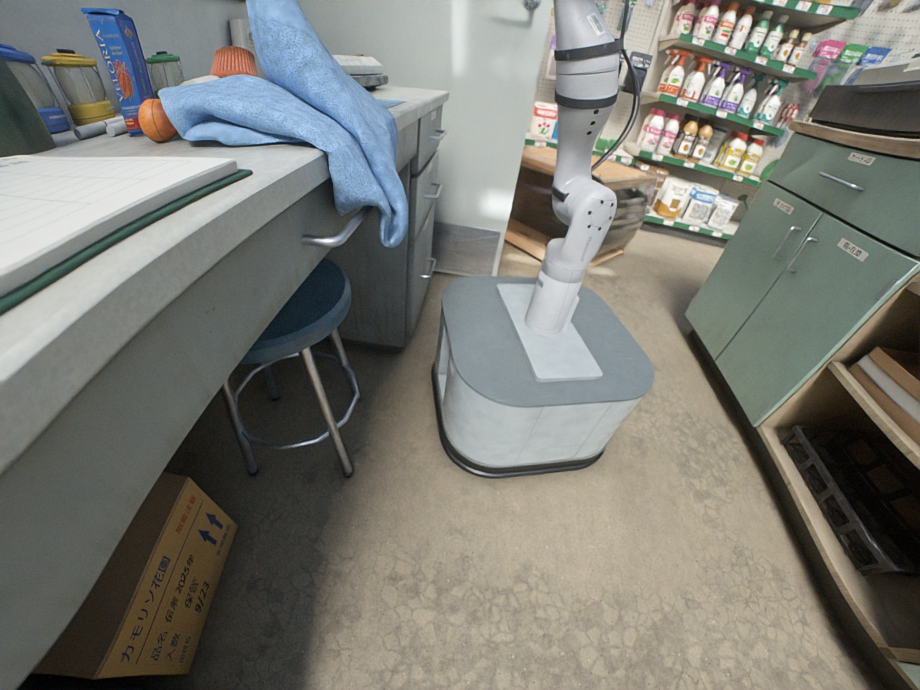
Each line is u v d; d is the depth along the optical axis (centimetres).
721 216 209.1
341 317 56.2
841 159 67.4
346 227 29.2
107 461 12.0
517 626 59.2
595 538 73.1
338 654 52.9
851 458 80.7
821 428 79.4
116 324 11.0
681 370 119.1
